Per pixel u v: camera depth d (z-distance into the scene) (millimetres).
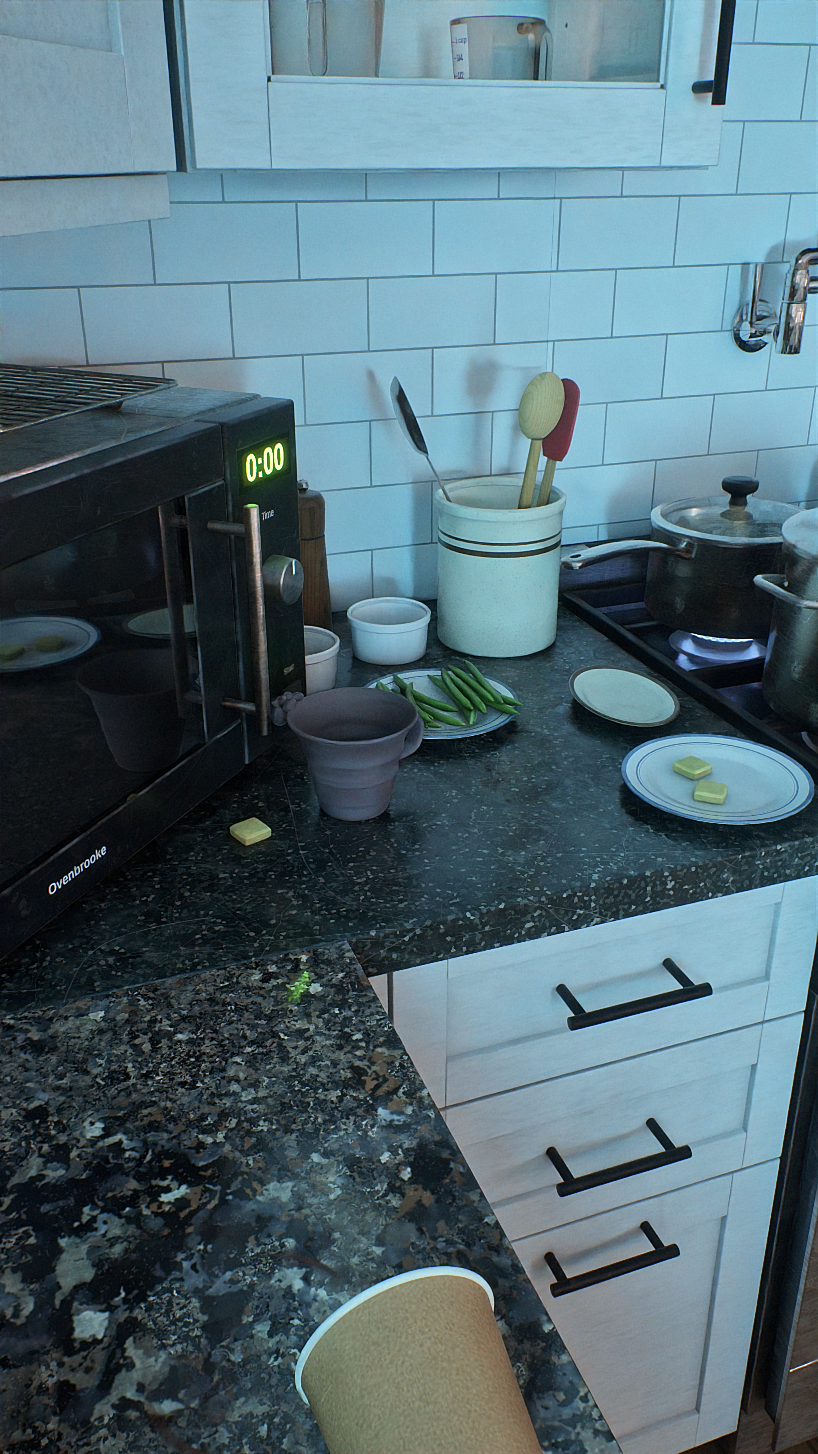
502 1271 599
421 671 1251
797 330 1417
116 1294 588
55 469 792
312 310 1297
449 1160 664
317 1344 489
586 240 1375
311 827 989
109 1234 620
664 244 1411
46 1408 536
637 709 1185
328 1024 767
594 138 1006
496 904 889
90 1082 720
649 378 1474
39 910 829
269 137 918
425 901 892
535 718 1180
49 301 1203
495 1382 471
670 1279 1226
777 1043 1124
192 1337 567
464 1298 496
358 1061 736
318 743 949
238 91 897
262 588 939
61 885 846
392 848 959
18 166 695
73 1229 623
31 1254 609
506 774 1074
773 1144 1184
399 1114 696
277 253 1261
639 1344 1252
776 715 1257
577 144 1003
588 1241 1143
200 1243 615
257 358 1297
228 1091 712
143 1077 723
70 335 1222
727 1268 1240
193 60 879
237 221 1235
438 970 941
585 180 1347
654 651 1311
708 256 1437
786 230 1459
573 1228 1127
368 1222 626
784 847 968
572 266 1381
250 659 1028
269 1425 528
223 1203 637
